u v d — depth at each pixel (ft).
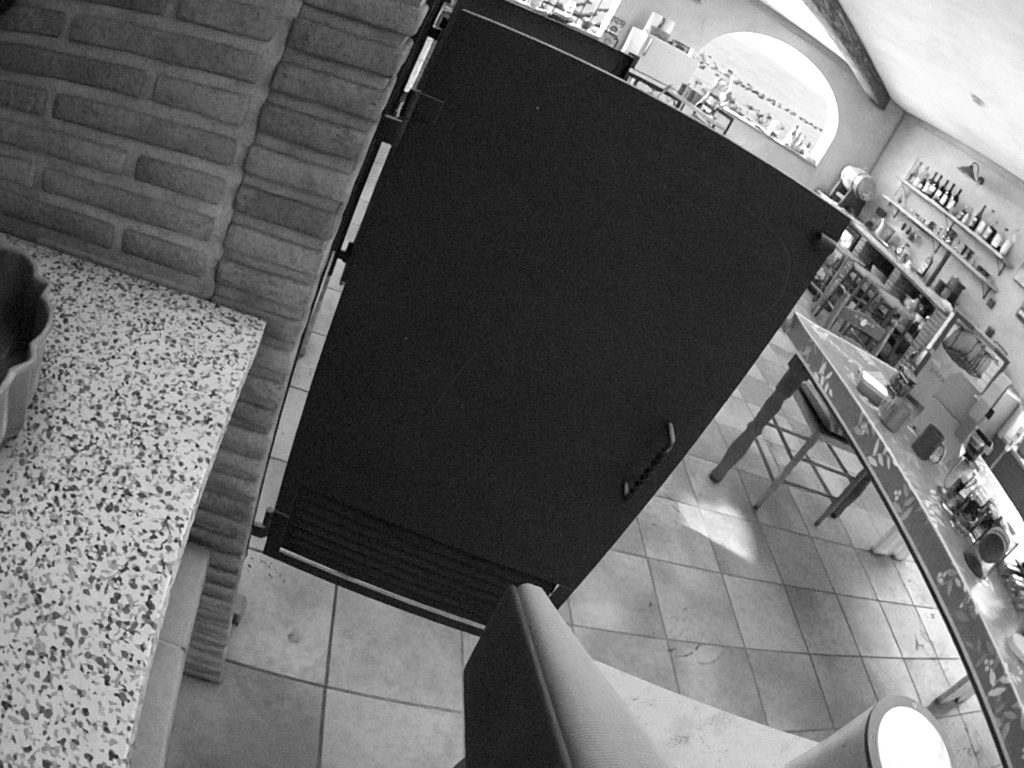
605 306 2.662
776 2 16.302
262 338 2.329
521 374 2.866
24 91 1.588
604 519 3.294
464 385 2.917
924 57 10.969
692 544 7.473
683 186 2.362
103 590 1.218
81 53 1.576
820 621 7.320
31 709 0.907
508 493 3.241
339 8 1.643
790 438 11.011
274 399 2.468
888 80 16.715
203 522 2.867
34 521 1.231
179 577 2.754
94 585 1.213
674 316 2.661
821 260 2.462
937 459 6.369
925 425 6.532
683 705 1.882
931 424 6.116
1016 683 3.508
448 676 4.818
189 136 1.820
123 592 1.245
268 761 3.609
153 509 1.456
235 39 1.664
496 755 0.181
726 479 8.951
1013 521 6.296
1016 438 12.493
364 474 3.248
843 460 11.418
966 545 4.975
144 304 1.998
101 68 1.617
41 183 1.823
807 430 11.658
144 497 1.467
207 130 1.831
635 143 2.289
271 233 2.087
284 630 4.486
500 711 0.196
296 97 1.818
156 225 2.000
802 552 8.361
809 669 6.539
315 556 3.687
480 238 2.542
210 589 3.187
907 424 6.725
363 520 3.467
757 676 6.155
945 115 15.176
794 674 6.383
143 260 2.074
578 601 6.043
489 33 2.099
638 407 2.915
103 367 1.705
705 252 2.498
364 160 2.318
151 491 1.492
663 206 2.413
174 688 2.320
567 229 2.497
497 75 2.186
